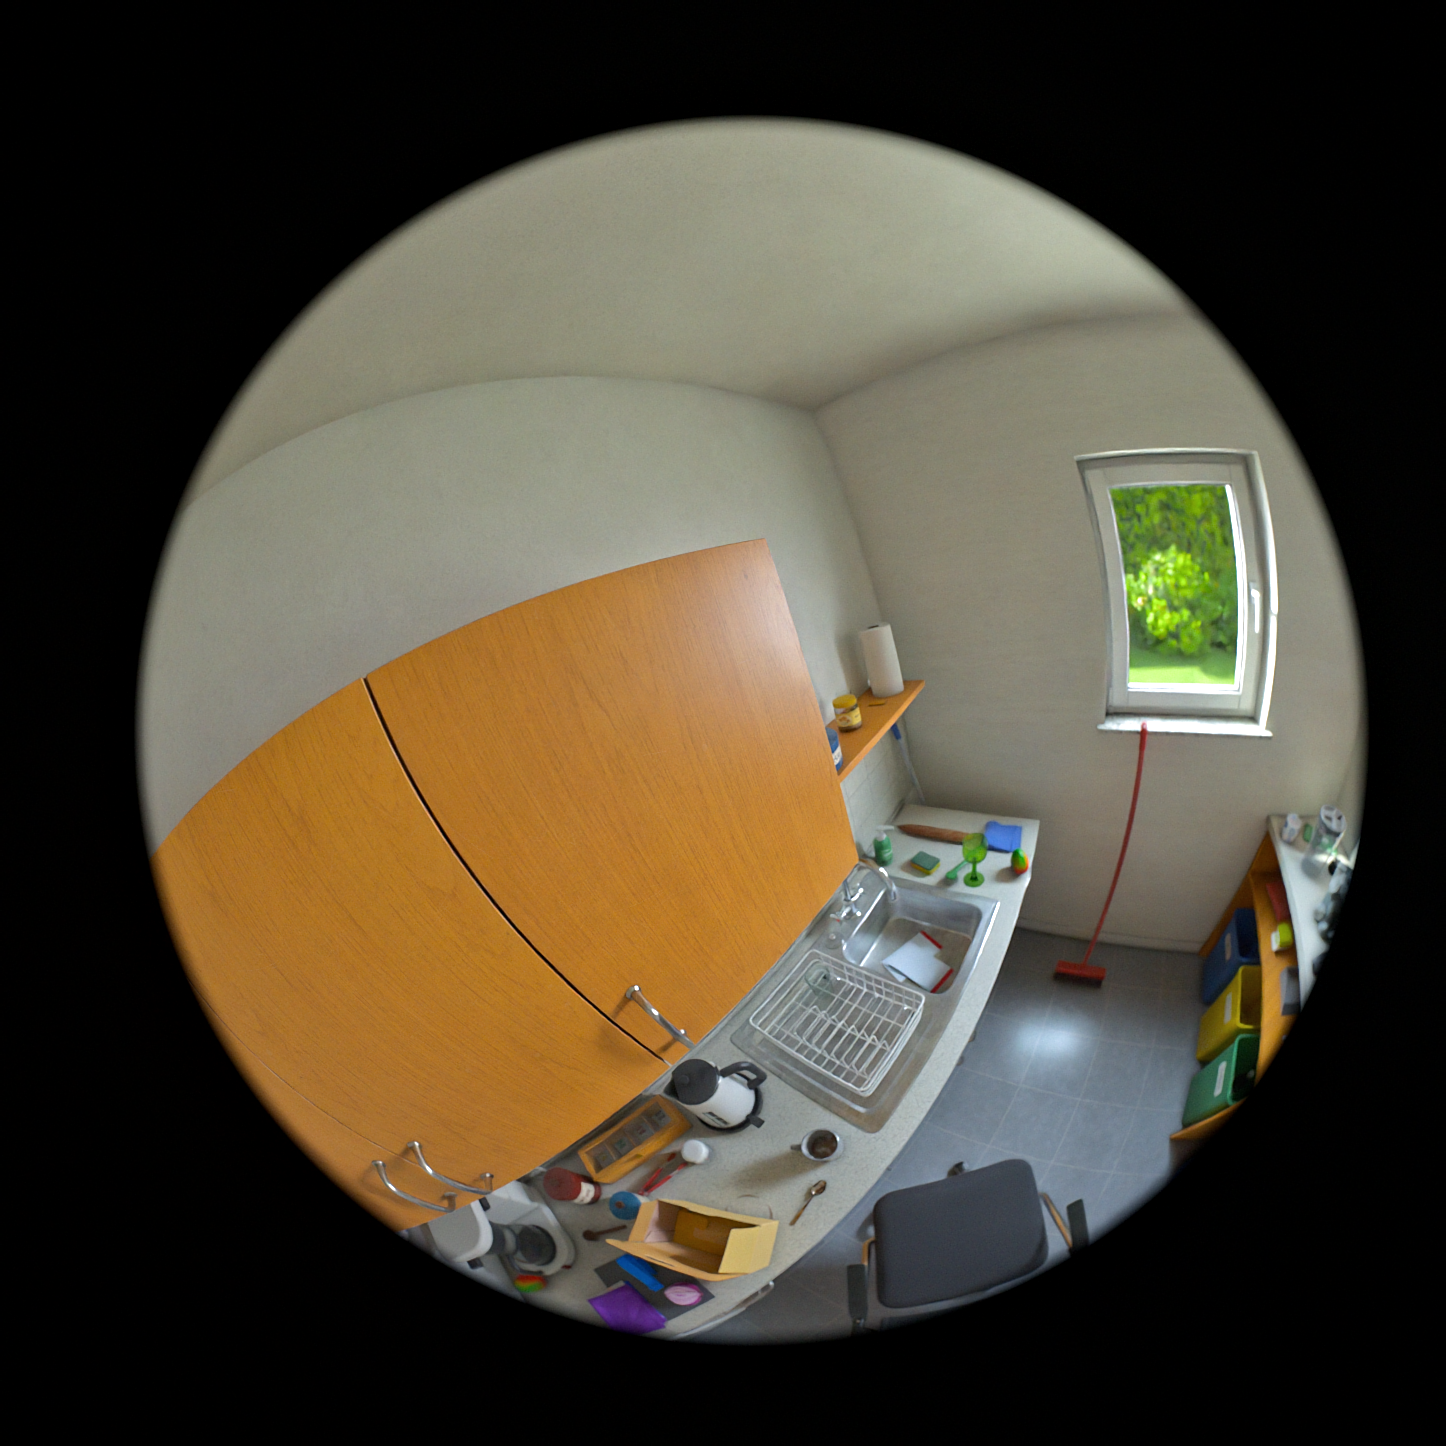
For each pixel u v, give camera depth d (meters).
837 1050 0.717
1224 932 0.568
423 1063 0.178
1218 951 0.560
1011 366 0.590
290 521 0.217
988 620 1.115
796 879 0.555
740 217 0.196
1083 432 0.572
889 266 0.325
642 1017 0.366
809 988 0.929
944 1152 0.697
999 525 0.927
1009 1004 1.190
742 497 0.885
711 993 0.441
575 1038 0.303
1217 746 0.609
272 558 0.208
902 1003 0.781
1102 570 0.808
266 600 0.216
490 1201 0.223
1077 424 0.571
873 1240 0.322
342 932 0.158
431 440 0.371
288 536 0.222
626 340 0.472
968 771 1.441
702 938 0.431
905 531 1.160
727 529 0.856
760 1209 0.349
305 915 0.133
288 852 0.131
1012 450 0.763
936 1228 0.280
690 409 0.746
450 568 0.453
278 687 0.254
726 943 0.459
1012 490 0.837
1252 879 0.467
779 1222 0.310
